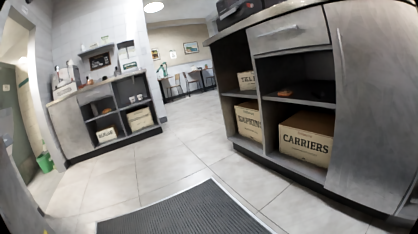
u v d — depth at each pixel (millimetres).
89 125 1680
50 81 1412
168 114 3126
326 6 322
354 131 372
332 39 358
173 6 3656
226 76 1167
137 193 942
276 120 892
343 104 395
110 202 849
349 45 312
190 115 2681
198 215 709
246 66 1246
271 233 509
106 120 2105
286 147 826
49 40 1313
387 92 231
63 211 669
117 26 1965
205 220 669
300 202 615
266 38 604
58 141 1387
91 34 1776
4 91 642
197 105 3353
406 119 167
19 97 1129
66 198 836
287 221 540
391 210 166
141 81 2296
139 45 2206
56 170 1366
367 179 323
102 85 1580
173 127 2238
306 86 804
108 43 1804
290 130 770
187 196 866
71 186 1025
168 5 3506
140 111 1978
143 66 2301
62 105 1334
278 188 761
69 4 1390
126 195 925
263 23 584
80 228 560
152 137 2007
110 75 2066
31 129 1368
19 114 1131
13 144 810
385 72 222
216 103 3147
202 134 1769
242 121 1164
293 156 794
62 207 711
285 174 825
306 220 502
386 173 242
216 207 743
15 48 834
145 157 1474
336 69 385
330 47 390
